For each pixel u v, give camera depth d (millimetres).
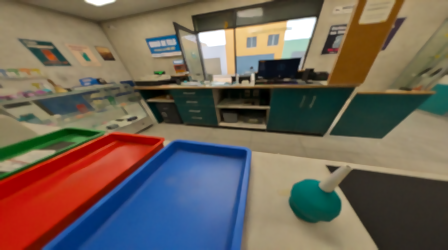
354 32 844
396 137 1405
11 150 310
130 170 226
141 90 1727
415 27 1951
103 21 3051
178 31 2109
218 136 1626
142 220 162
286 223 153
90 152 300
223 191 194
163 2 2368
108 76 3395
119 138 349
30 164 237
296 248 132
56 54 2500
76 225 137
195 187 203
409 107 995
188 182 212
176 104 1674
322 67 2596
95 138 335
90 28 2953
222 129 1804
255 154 275
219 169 236
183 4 2456
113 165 261
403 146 1257
